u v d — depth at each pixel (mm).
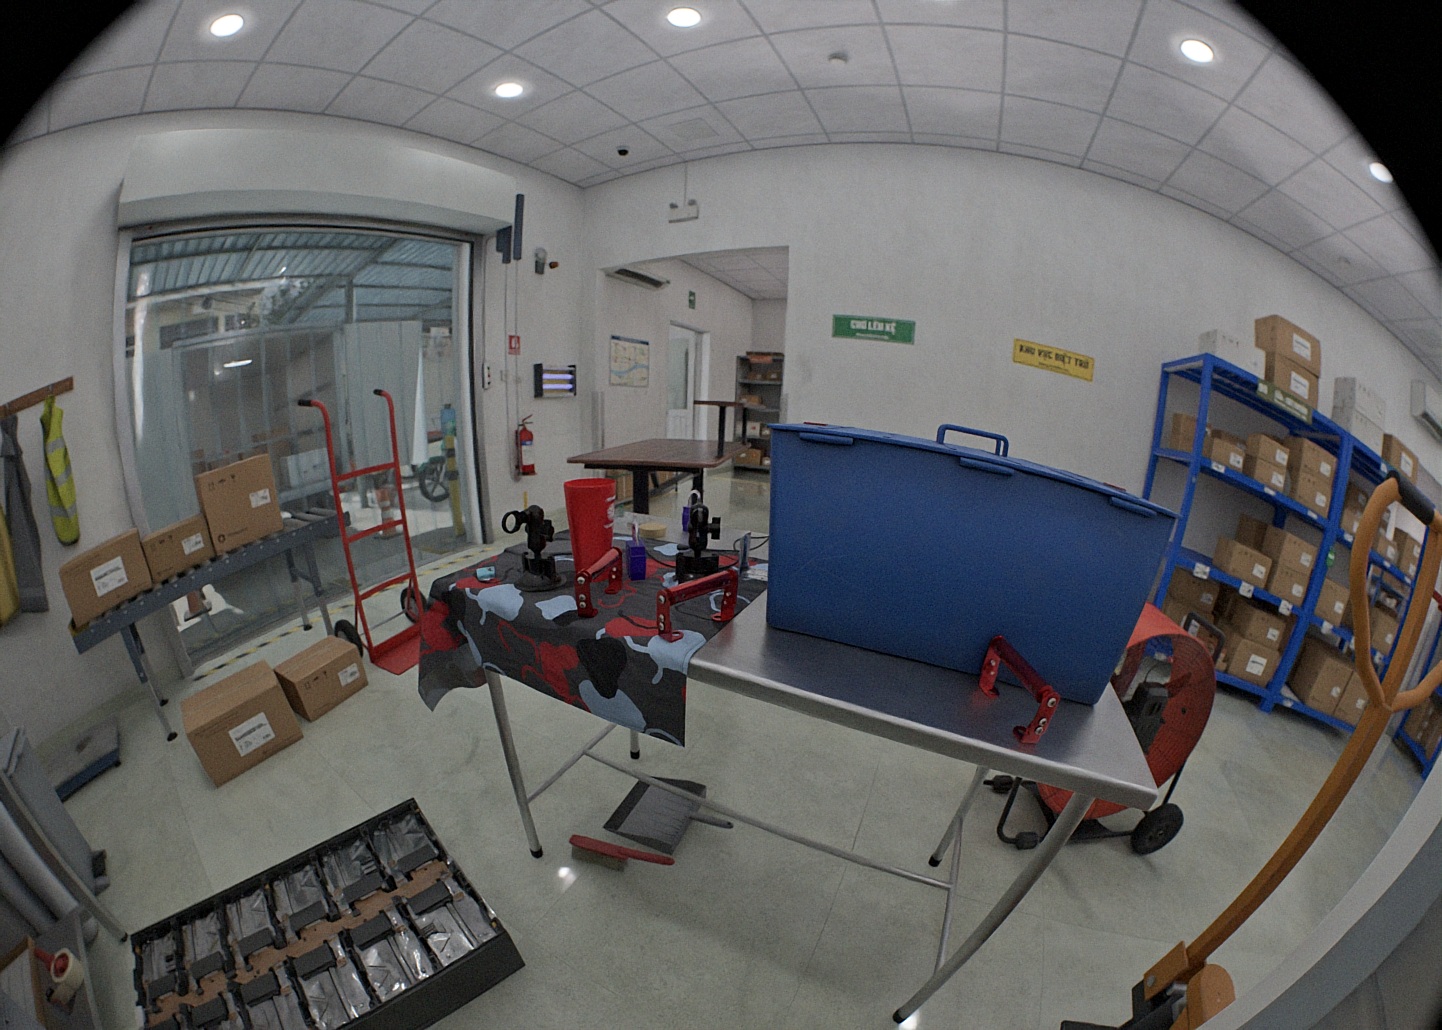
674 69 1425
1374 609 838
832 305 2807
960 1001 769
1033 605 464
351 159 1272
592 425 4188
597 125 2041
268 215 1240
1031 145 1403
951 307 2421
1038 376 2330
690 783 1389
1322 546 1071
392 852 961
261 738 1300
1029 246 1925
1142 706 869
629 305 4275
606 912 1027
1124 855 1032
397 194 1628
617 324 4229
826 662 563
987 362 2474
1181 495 2049
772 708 1800
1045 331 2163
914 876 889
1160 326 1663
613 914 1024
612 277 3907
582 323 3775
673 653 572
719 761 1532
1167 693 839
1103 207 1465
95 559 909
